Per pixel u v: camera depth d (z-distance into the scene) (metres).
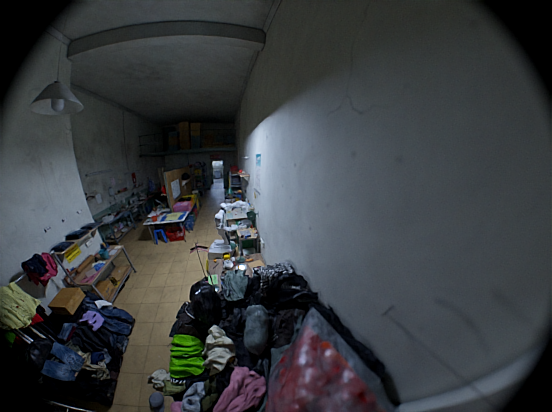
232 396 0.472
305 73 0.805
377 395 0.307
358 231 0.636
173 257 2.992
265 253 2.553
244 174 3.450
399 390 0.285
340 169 0.707
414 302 0.353
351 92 0.517
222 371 0.644
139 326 1.331
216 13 0.924
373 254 0.554
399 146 0.389
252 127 2.749
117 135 3.105
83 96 1.320
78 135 1.559
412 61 0.229
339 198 0.745
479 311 0.148
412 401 0.210
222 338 0.857
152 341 1.215
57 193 0.842
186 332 1.088
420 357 0.269
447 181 0.260
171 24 0.868
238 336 0.988
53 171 0.737
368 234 0.580
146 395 0.596
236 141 6.766
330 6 0.369
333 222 0.811
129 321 1.257
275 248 1.944
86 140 1.853
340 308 0.760
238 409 0.411
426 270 0.329
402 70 0.274
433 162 0.290
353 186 0.640
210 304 1.187
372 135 0.486
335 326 0.683
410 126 0.330
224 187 10.076
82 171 1.898
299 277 1.166
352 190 0.650
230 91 3.867
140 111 3.873
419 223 0.359
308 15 0.548
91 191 2.274
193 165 6.966
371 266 0.563
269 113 1.662
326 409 0.270
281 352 0.797
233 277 1.483
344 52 0.457
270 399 0.426
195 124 5.675
